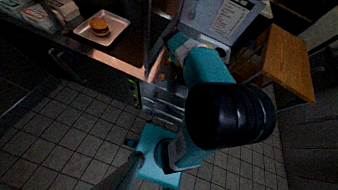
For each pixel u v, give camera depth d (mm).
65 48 653
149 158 557
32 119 1176
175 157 293
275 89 2317
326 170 1231
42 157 1071
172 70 744
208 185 1306
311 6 3849
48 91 1299
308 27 2056
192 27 1012
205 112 130
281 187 1504
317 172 1286
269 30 1269
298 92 861
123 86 885
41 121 1187
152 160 556
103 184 118
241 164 1507
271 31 1220
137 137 1343
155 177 529
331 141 1282
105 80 907
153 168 543
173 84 697
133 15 886
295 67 1006
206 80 162
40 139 1123
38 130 1149
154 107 1036
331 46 1701
